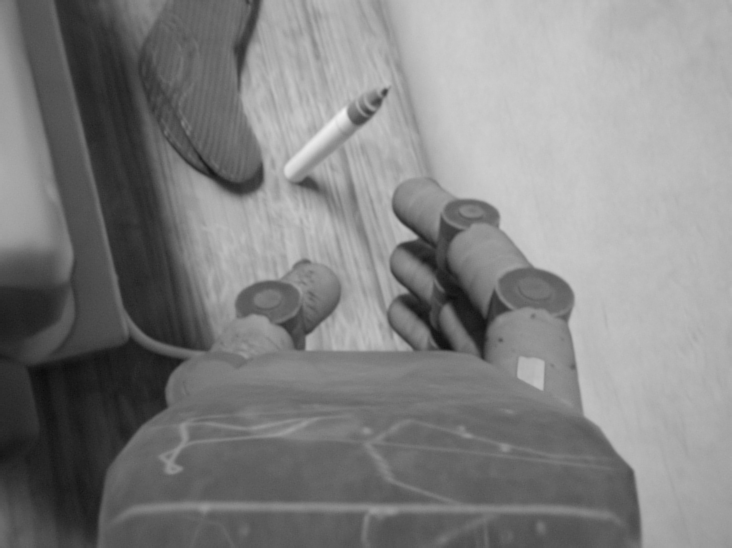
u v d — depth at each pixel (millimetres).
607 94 343
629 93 332
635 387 362
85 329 269
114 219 344
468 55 432
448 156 470
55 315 140
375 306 427
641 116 328
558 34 364
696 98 302
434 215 155
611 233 357
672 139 316
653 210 332
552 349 111
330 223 422
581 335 390
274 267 391
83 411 315
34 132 102
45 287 103
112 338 274
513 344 112
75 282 271
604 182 355
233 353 152
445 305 161
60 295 117
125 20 374
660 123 320
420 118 491
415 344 186
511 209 423
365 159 451
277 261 394
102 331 272
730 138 292
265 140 408
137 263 346
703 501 338
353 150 446
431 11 457
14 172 92
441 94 464
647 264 341
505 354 112
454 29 439
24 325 138
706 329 318
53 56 287
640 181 335
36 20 286
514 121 406
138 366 334
